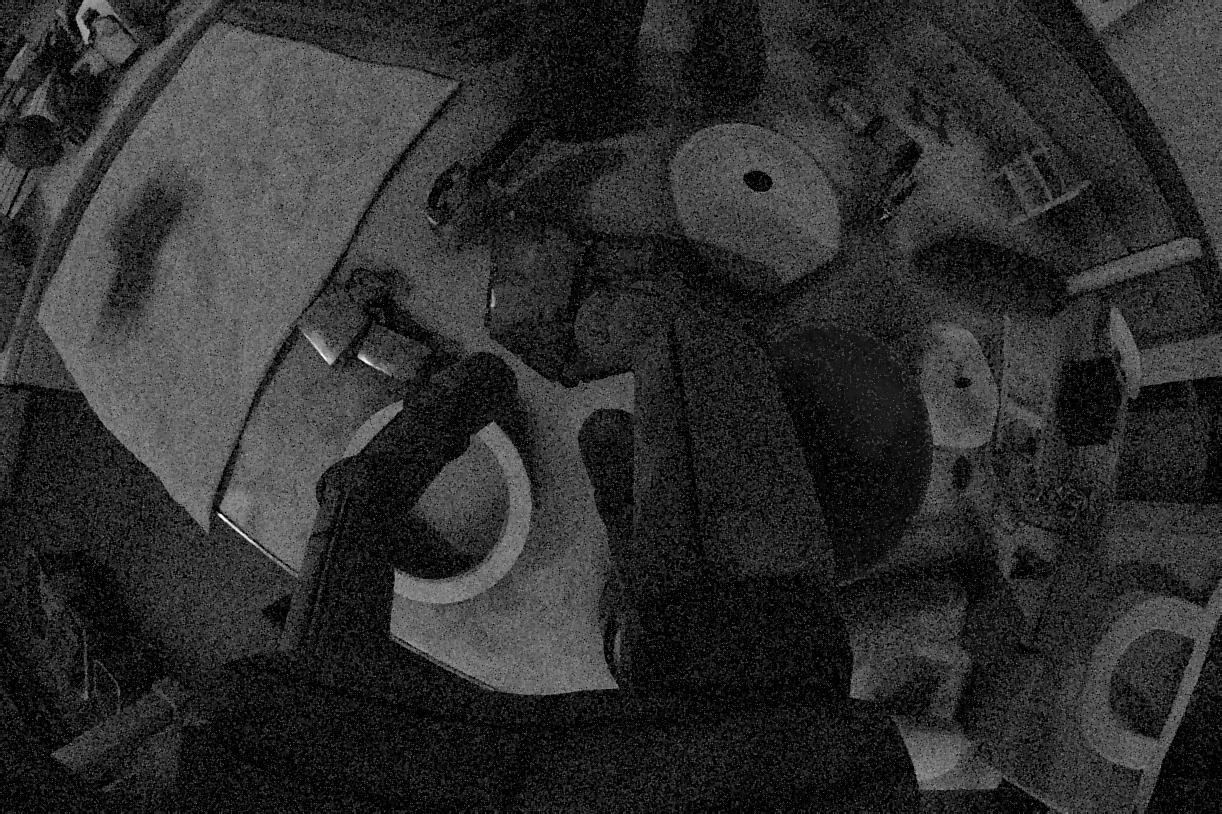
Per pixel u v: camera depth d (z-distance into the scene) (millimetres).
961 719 259
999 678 239
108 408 193
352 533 74
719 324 58
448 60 246
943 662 269
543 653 232
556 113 230
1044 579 280
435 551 228
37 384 206
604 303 103
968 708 257
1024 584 286
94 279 192
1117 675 178
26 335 176
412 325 234
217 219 215
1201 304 222
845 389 203
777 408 51
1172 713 124
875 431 196
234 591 971
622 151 257
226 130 217
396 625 222
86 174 184
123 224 199
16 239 149
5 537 706
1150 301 290
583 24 165
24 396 739
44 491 813
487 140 246
